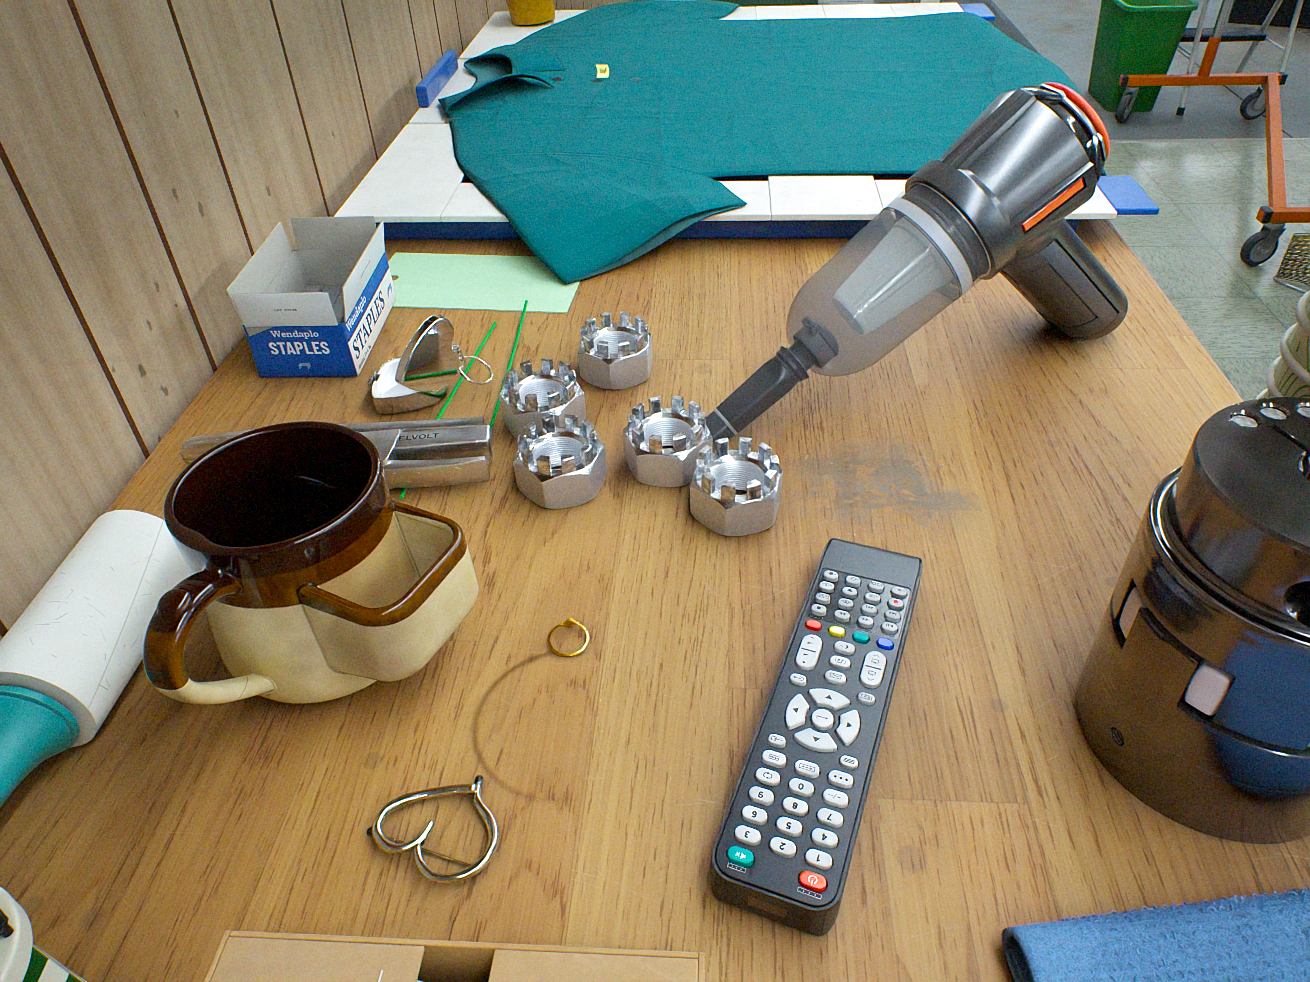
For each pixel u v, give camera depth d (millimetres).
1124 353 631
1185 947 316
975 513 512
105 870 367
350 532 379
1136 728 363
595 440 520
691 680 429
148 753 408
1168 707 345
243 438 419
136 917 352
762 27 1175
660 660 439
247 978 285
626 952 287
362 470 429
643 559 492
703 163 830
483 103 965
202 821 382
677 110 938
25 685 383
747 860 338
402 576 420
